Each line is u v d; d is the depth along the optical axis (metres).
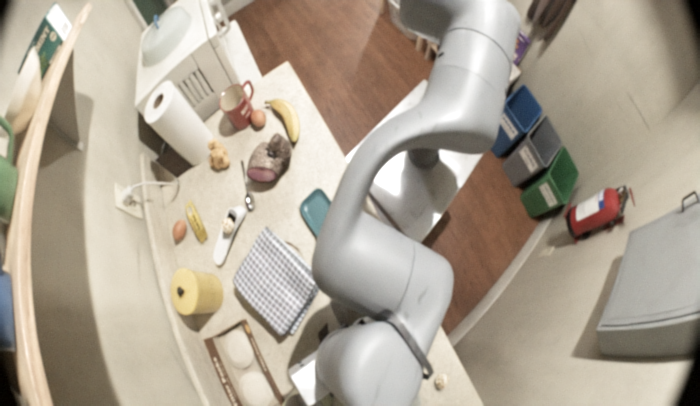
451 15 0.197
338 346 0.184
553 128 1.231
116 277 0.331
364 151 0.191
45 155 0.175
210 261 0.573
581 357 0.345
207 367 0.464
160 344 0.379
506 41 0.176
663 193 0.262
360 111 1.738
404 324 0.180
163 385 0.316
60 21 0.123
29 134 0.083
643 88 0.435
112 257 0.340
